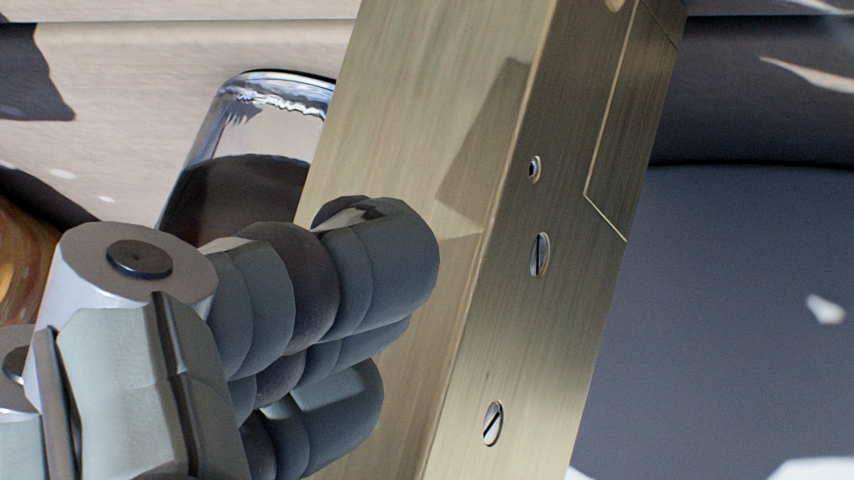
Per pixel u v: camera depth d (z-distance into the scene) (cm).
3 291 51.8
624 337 37.9
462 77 29.0
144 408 17.7
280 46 39.2
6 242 51.7
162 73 42.4
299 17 37.6
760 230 37.3
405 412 27.6
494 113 28.6
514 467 29.6
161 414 17.6
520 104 28.5
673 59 32.6
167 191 50.2
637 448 36.6
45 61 43.6
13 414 20.4
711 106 36.4
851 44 32.6
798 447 35.3
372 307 21.5
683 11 32.7
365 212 21.9
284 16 37.8
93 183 51.3
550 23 28.9
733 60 34.4
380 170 29.0
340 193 29.1
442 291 28.0
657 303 37.8
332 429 24.8
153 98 44.0
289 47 39.1
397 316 22.0
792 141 36.9
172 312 18.7
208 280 19.5
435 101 29.0
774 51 33.6
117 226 19.8
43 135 48.6
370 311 21.5
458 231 28.2
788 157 37.7
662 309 37.7
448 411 27.7
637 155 31.9
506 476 29.4
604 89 30.6
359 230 21.4
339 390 24.9
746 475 35.4
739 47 33.8
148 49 41.3
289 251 20.7
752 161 38.3
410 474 27.3
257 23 39.3
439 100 29.0
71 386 18.5
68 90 45.0
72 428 18.2
